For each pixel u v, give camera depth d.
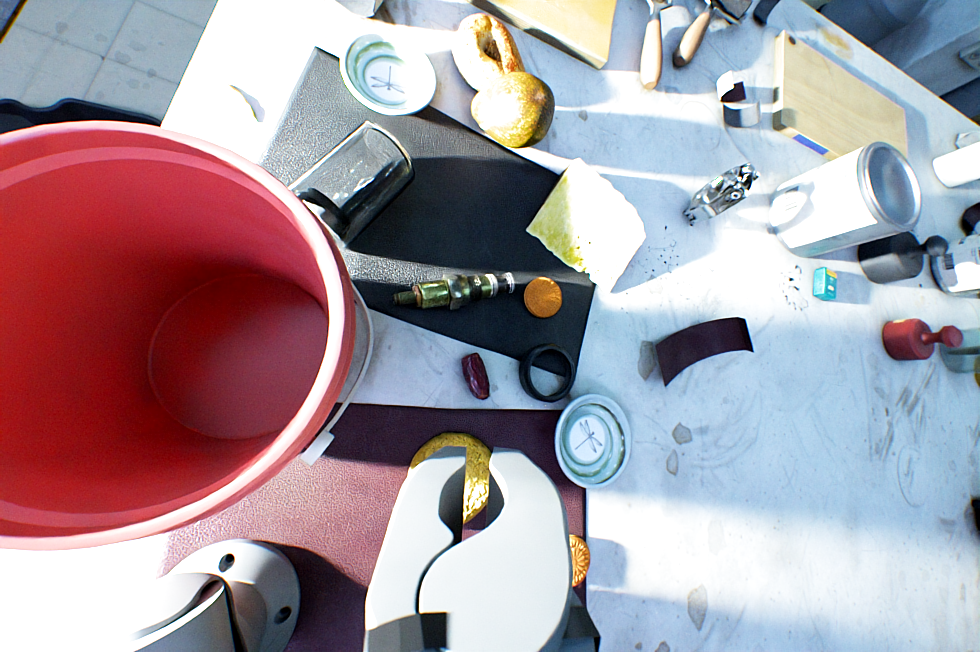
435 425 0.392
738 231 0.588
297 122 0.393
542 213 0.461
